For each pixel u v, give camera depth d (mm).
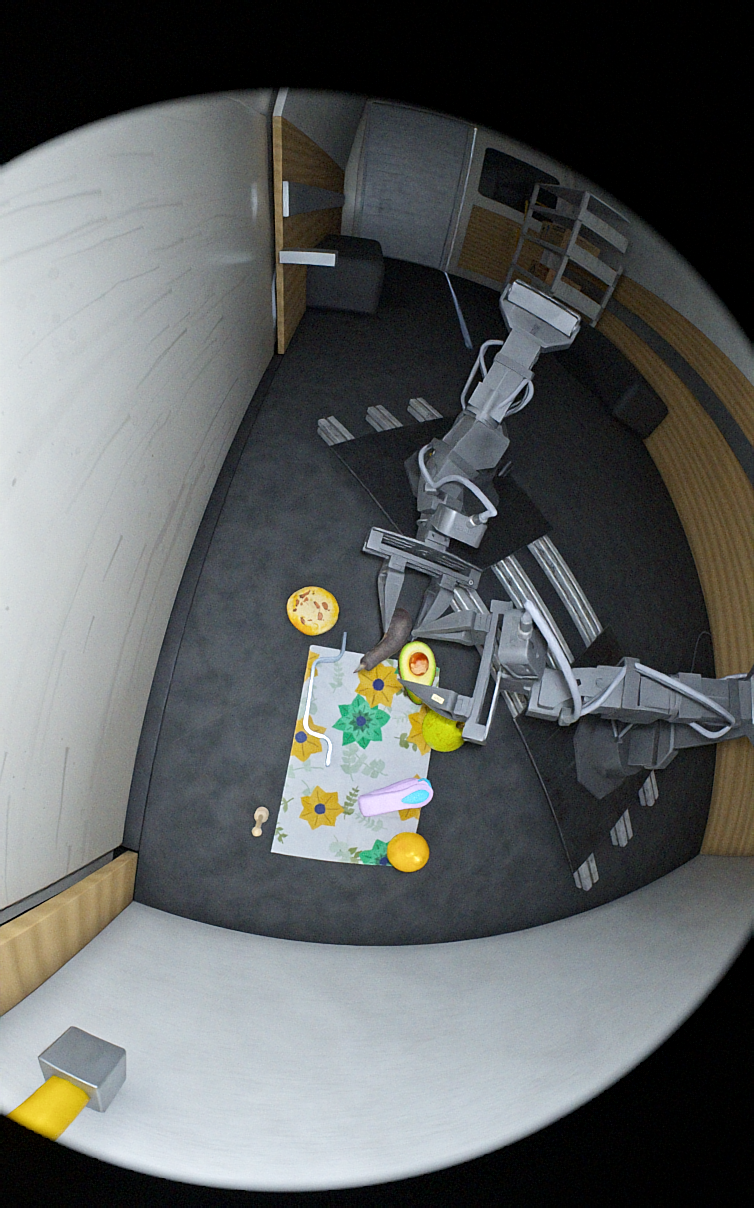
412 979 307
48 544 249
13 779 230
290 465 672
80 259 118
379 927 428
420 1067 122
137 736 508
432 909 433
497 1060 94
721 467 370
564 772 448
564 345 198
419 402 704
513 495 606
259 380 754
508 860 450
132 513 380
